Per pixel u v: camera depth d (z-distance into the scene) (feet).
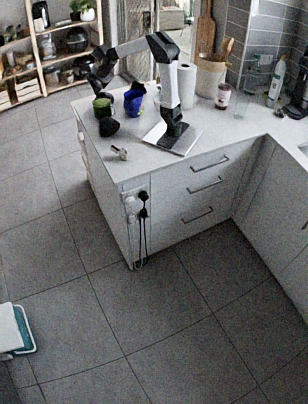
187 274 5.479
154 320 4.853
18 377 3.839
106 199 4.840
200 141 3.677
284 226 4.381
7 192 6.819
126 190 3.481
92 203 6.612
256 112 4.256
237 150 4.011
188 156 3.476
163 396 3.853
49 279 5.315
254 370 4.088
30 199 6.671
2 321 3.826
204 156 3.725
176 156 3.472
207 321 4.824
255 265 5.574
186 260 5.684
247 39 3.832
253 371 4.077
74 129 8.533
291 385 3.743
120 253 5.775
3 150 7.980
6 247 5.740
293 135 3.902
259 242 5.298
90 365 4.211
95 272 5.475
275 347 4.354
